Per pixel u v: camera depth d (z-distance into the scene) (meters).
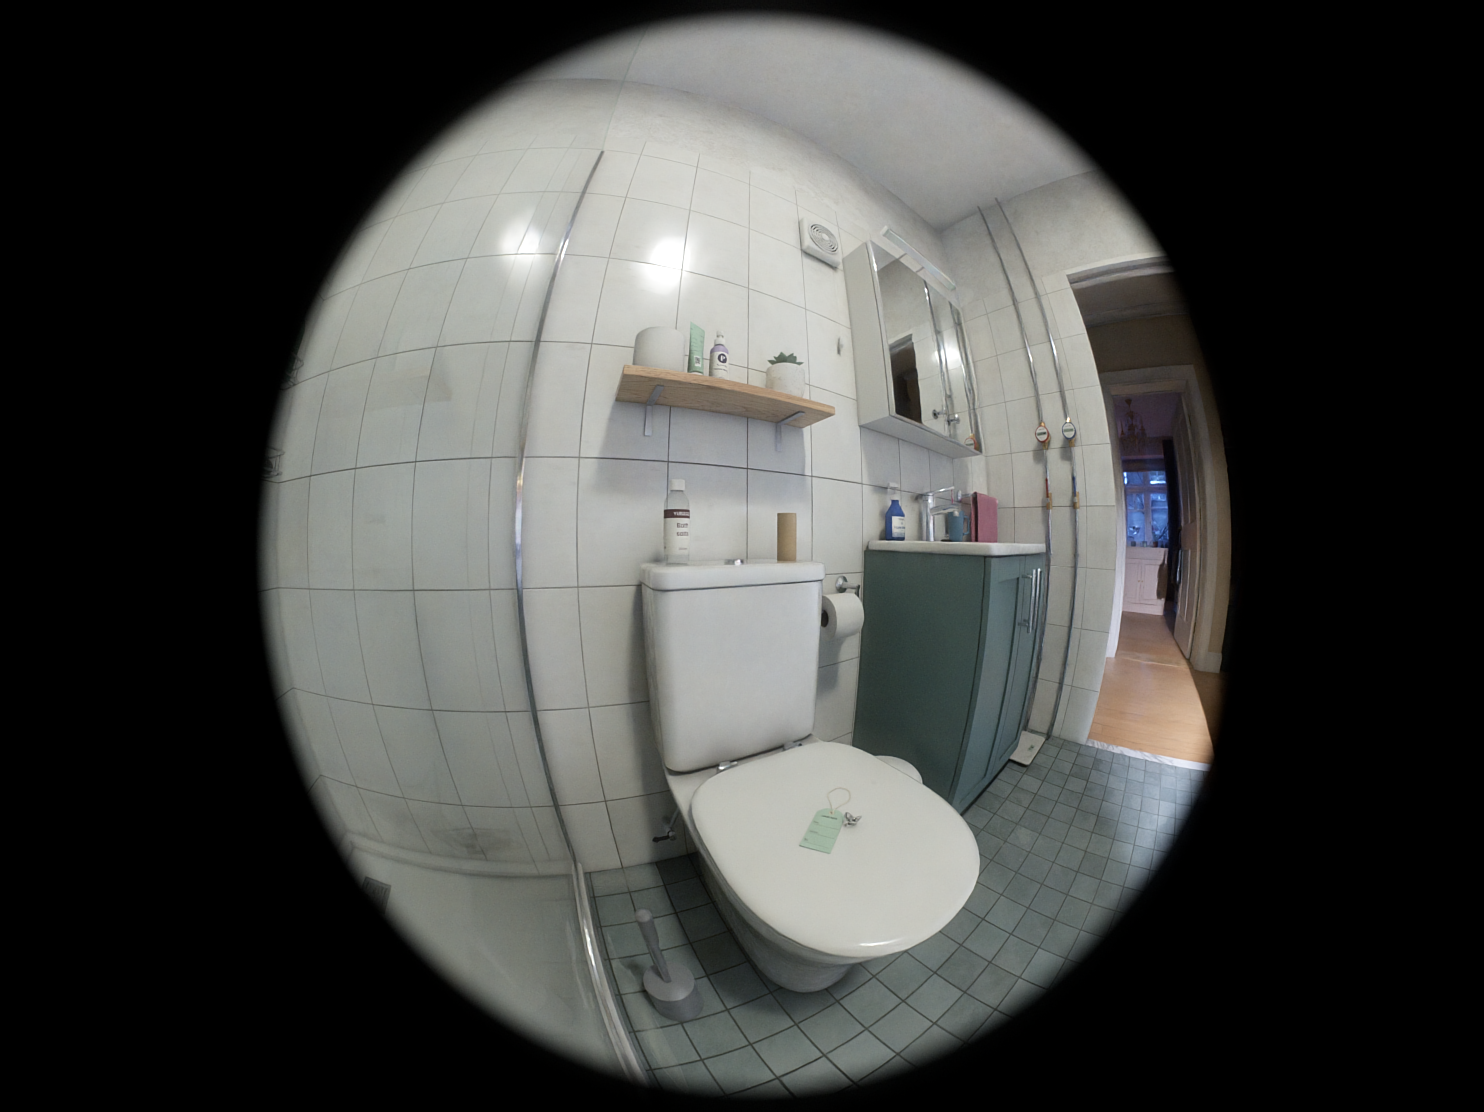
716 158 0.741
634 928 0.498
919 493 1.177
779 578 0.675
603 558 0.688
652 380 0.598
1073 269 0.771
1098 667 0.916
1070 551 1.087
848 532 1.005
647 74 0.484
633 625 0.722
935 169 0.944
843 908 0.263
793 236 0.888
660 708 0.597
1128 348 1.250
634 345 0.630
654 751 0.746
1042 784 0.811
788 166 0.882
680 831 0.778
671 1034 0.226
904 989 0.300
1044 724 1.130
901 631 0.903
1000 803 0.812
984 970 0.262
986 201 1.018
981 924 0.397
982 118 0.473
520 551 0.584
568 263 0.586
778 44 0.368
